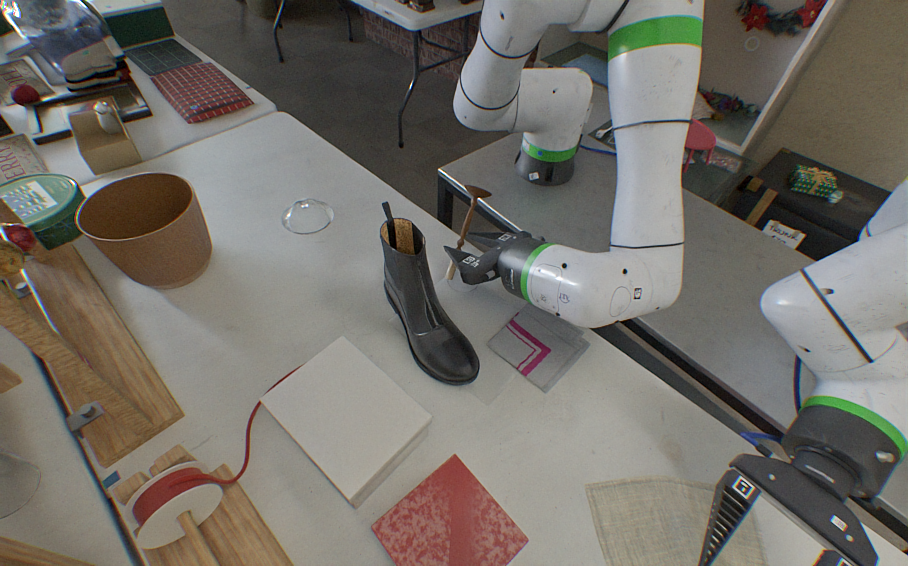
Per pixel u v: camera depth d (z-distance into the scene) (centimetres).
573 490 67.8
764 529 65.3
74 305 83.9
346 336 84.1
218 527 61.3
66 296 85.2
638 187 65.8
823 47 186.4
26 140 119.0
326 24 362.6
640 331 89.5
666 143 63.5
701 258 99.2
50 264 90.2
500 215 106.2
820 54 188.2
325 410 66.8
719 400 159.9
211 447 70.0
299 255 96.9
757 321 88.4
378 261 96.7
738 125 205.1
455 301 90.3
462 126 271.0
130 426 66.4
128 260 79.3
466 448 71.4
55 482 65.9
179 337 82.6
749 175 232.0
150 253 79.1
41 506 63.8
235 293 89.7
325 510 64.8
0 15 156.3
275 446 70.5
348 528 63.4
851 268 52.6
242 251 97.1
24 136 120.1
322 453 62.7
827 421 53.9
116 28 153.3
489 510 57.0
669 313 88.9
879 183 196.6
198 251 86.9
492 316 88.2
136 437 68.6
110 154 110.8
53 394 75.8
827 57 187.1
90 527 62.4
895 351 53.4
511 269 70.9
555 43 242.9
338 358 72.6
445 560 53.3
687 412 76.7
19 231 75.6
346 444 63.7
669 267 66.3
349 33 338.0
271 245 98.6
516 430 73.6
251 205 106.8
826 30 171.1
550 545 63.0
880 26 171.8
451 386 78.2
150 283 85.6
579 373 80.8
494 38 69.7
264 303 88.3
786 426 74.5
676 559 62.3
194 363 79.3
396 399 68.4
